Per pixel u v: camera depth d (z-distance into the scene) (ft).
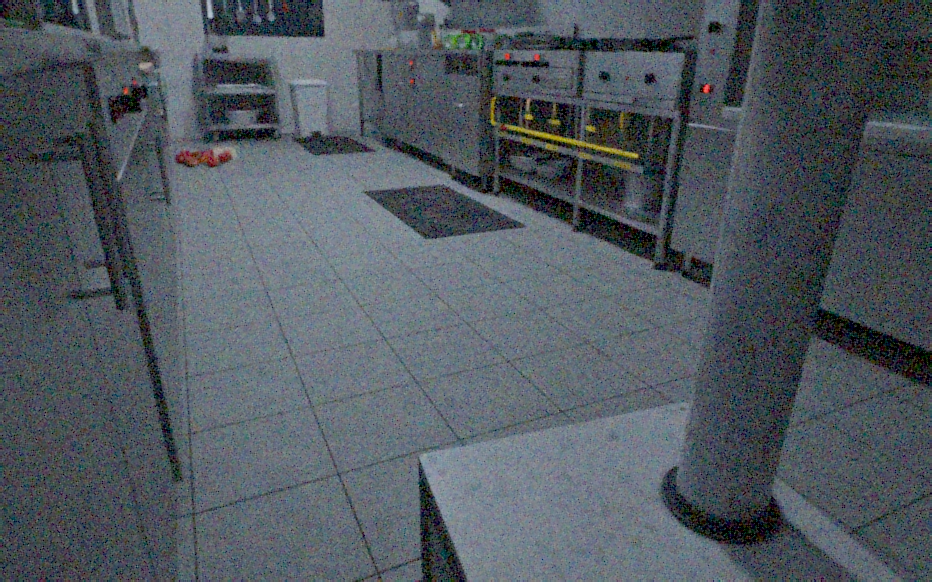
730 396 2.334
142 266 3.438
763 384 2.264
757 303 2.166
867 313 5.830
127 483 2.153
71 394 1.589
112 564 1.727
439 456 2.998
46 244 1.590
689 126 7.512
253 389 5.400
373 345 6.234
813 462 4.525
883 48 1.863
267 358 5.945
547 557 2.407
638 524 2.582
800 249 2.057
